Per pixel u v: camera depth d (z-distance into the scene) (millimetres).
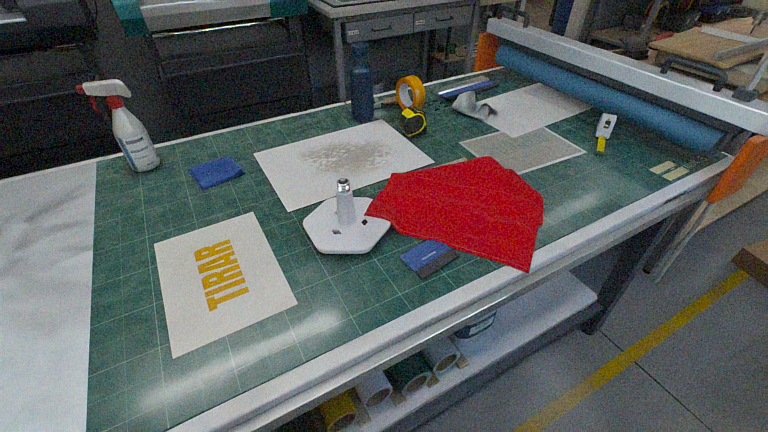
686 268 1903
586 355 1547
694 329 1639
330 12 2208
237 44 2715
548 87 1421
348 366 613
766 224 2154
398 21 2466
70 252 775
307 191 927
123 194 922
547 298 1488
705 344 1585
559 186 948
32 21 1732
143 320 653
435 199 882
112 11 2278
